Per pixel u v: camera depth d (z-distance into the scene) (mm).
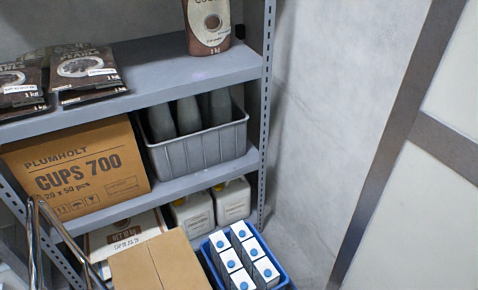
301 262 1566
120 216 1146
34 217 724
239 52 1115
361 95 897
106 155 1013
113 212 1132
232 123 1200
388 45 764
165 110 1102
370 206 937
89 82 831
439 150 674
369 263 1046
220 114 1217
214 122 1251
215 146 1243
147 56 1095
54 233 1065
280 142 1448
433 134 675
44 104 822
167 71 1008
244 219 1643
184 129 1181
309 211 1404
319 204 1304
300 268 1542
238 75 1014
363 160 975
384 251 957
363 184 1011
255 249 1194
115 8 1139
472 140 605
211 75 986
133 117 1436
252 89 1542
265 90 1102
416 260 848
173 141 1124
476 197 641
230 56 1091
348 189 1092
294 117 1266
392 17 731
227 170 1293
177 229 1167
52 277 1344
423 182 747
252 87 1534
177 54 1106
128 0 1143
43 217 1116
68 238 952
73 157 963
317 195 1296
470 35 558
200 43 1052
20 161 893
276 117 1406
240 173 1318
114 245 1311
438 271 791
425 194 753
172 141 1122
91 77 838
